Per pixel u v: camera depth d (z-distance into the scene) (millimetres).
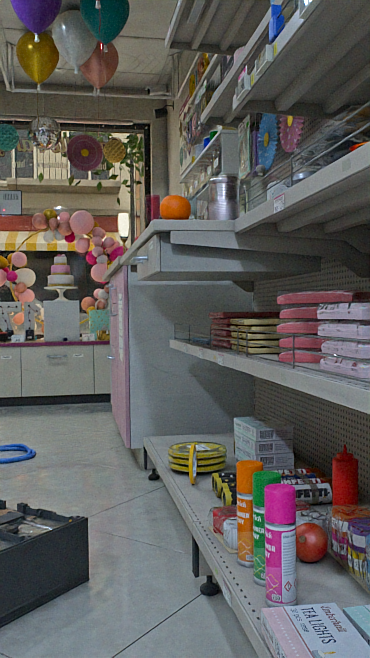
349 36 1052
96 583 1485
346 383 869
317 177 937
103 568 1572
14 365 4346
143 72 4638
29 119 4865
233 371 2630
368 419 1525
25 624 1293
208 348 1762
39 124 4418
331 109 1424
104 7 3261
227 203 1446
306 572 1136
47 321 4471
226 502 1481
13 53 4269
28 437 3268
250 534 1160
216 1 2035
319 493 1516
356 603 1013
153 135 5008
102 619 1310
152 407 2570
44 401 4444
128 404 2552
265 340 1489
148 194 5116
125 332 2543
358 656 791
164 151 5027
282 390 2150
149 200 5119
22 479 2435
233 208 1452
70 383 4419
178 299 2580
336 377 949
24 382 4361
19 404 4413
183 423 2595
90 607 1364
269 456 1758
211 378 2613
